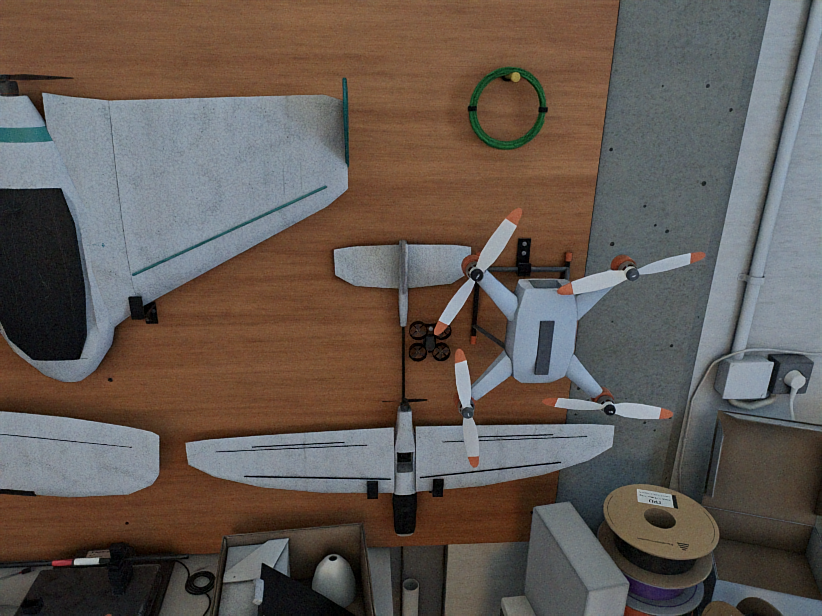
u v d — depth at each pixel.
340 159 1.042
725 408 1.407
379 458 1.276
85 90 1.032
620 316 1.269
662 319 1.279
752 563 1.310
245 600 1.150
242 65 1.035
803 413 1.428
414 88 1.069
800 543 1.330
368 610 1.167
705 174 1.173
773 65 1.138
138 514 1.348
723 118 1.136
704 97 1.120
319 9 1.013
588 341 1.285
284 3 1.006
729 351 1.353
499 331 1.250
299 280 1.180
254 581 1.125
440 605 1.614
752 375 1.326
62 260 1.025
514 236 1.179
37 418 1.154
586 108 1.102
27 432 1.159
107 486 1.207
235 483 1.337
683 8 1.063
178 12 1.000
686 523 1.149
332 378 1.262
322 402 1.280
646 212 1.192
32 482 1.192
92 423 1.164
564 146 1.124
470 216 1.159
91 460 1.184
